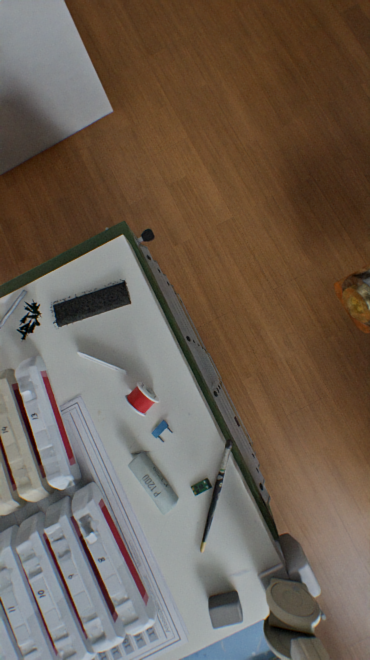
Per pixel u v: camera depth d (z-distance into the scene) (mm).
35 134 1294
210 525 434
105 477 460
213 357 1208
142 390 429
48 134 1321
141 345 481
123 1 1447
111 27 1435
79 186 1349
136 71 1395
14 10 923
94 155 1362
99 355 485
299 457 1136
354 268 1203
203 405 462
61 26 1016
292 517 1113
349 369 1159
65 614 409
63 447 447
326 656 311
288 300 1210
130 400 433
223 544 436
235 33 1375
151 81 1382
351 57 1313
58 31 1024
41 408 442
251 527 435
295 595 374
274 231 1249
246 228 1260
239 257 1248
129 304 491
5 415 444
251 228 1258
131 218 1309
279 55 1343
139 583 427
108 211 1323
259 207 1267
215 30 1386
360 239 1215
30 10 942
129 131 1361
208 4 1405
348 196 1240
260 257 1240
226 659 427
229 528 438
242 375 1190
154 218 1300
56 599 410
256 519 436
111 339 486
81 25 1451
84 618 403
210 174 1303
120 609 400
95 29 1441
